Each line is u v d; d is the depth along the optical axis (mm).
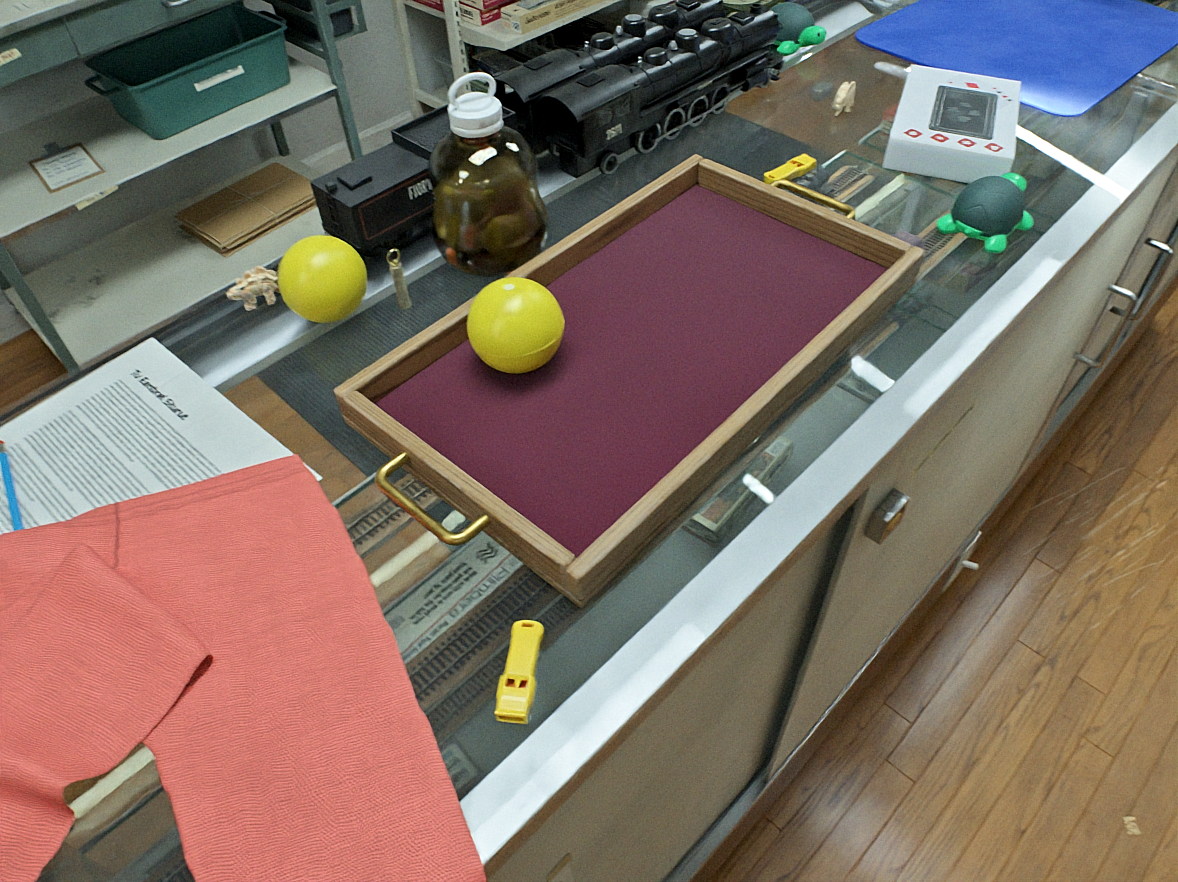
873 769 1378
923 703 1451
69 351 1839
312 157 2576
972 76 894
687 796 840
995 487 1269
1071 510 1714
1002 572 1622
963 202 738
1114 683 1461
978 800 1337
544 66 800
